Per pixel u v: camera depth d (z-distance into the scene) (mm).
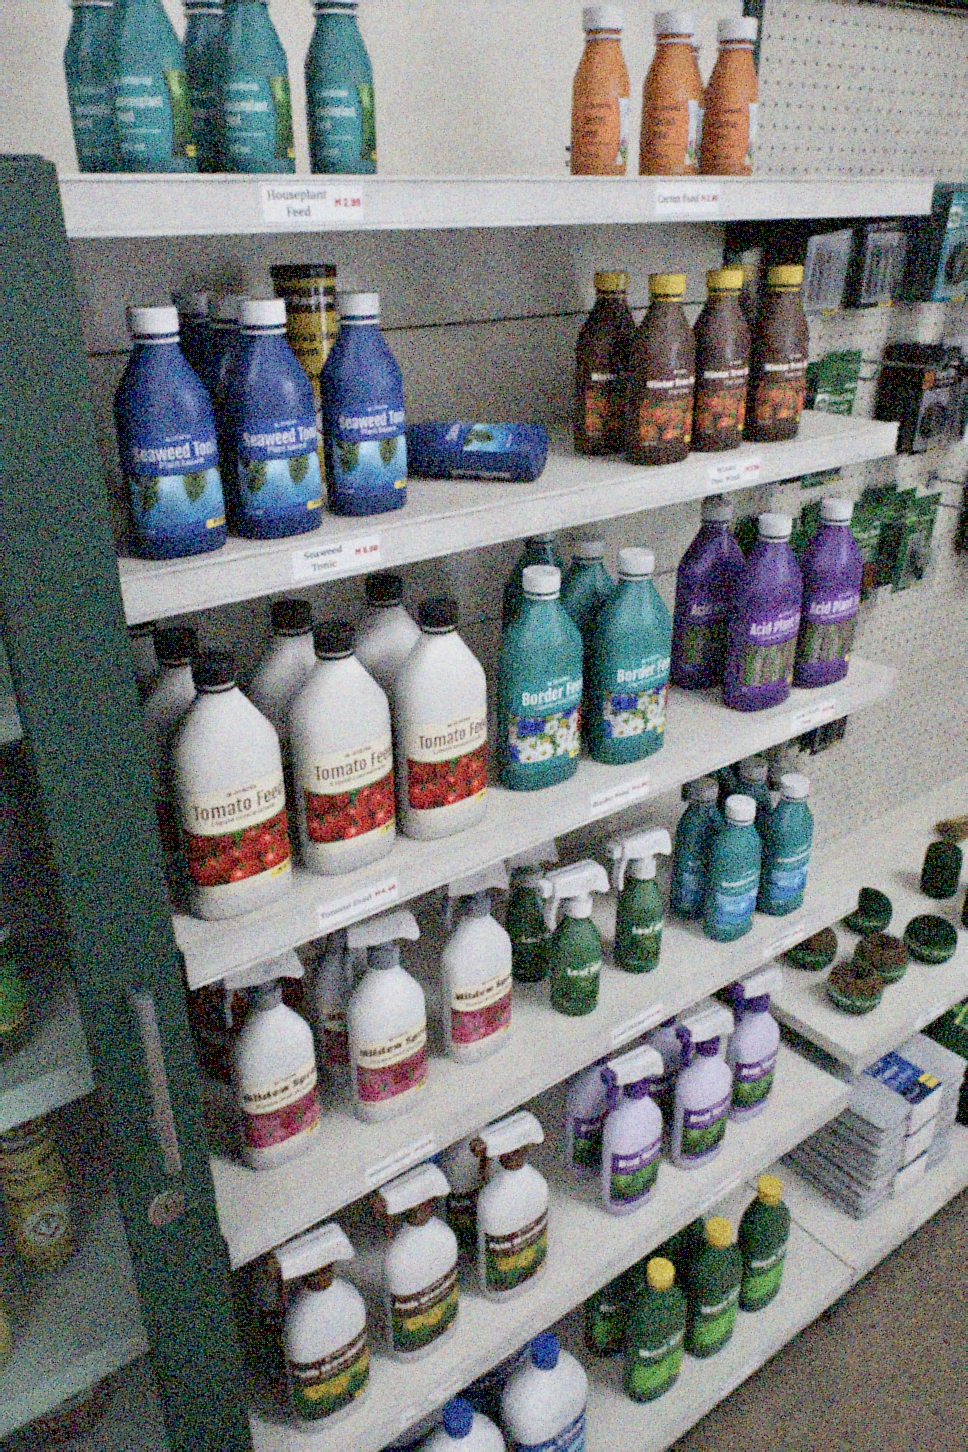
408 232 1193
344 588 1297
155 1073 813
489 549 1410
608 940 1495
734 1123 1660
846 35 1483
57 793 739
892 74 1562
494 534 1033
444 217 891
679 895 1521
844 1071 1935
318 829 1002
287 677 1013
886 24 1522
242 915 970
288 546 904
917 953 1889
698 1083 1519
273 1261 1145
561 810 1147
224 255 1082
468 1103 1225
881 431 1345
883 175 1622
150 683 1023
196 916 970
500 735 1156
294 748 981
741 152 1080
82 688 725
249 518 913
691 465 1161
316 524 943
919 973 1881
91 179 725
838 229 1353
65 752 732
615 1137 1453
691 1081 1523
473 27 1159
